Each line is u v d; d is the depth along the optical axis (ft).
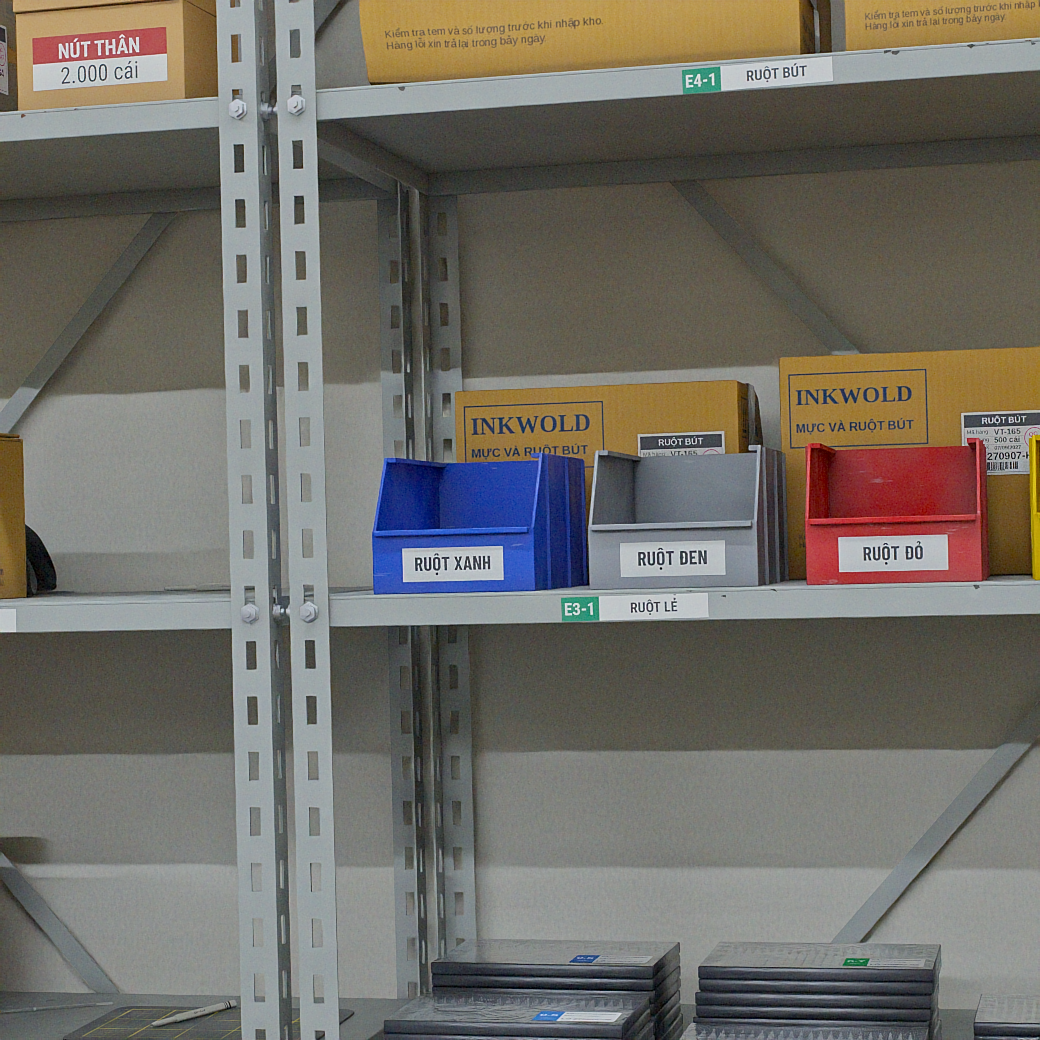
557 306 8.604
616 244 8.556
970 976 8.260
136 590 8.968
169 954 8.932
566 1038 6.930
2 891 9.087
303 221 8.824
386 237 8.659
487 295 8.663
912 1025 7.220
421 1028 7.028
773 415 8.424
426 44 7.031
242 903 7.049
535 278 8.623
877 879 8.334
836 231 8.377
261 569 7.041
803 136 7.995
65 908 9.028
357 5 8.781
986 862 8.249
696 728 8.482
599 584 6.904
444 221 8.701
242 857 7.050
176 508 8.933
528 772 8.621
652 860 8.516
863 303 8.354
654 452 7.756
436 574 7.012
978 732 8.257
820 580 6.762
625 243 8.548
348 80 8.787
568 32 6.929
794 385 7.655
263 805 7.036
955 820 8.195
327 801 6.991
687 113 7.508
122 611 7.156
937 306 8.296
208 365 8.907
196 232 8.920
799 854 8.397
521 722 8.627
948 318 8.287
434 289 8.617
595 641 8.567
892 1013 7.228
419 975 8.504
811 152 8.262
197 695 8.911
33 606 7.223
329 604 7.008
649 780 8.520
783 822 8.410
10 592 7.958
